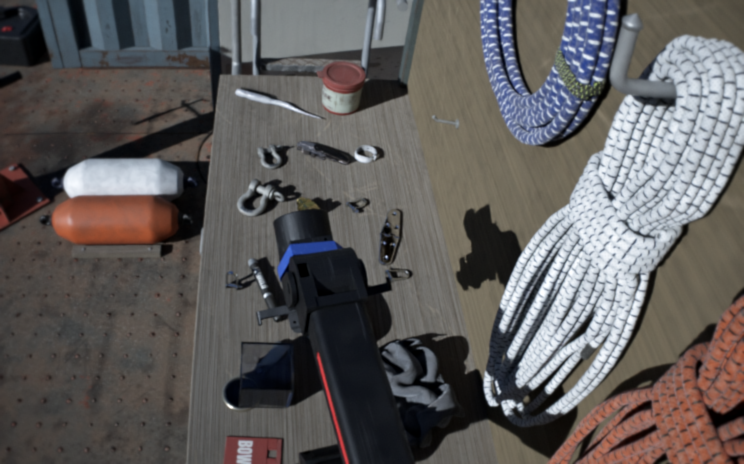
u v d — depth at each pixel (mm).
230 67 2446
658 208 431
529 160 805
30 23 2675
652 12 521
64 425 1649
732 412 378
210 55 2374
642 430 475
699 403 360
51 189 2225
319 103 1447
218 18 2259
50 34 2578
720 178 405
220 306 1039
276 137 1346
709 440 347
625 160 474
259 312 740
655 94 397
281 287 1082
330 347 520
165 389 1771
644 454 456
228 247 1126
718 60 374
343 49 2593
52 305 1899
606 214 471
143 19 2638
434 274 1147
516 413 849
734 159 394
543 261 619
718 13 436
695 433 360
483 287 988
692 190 408
